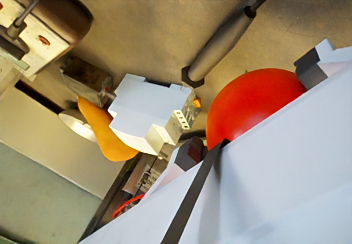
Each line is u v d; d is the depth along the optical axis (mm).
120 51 313
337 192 50
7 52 303
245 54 229
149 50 286
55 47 279
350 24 169
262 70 132
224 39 202
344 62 92
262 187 65
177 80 310
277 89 120
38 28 262
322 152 58
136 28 266
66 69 366
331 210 51
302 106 75
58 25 260
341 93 66
